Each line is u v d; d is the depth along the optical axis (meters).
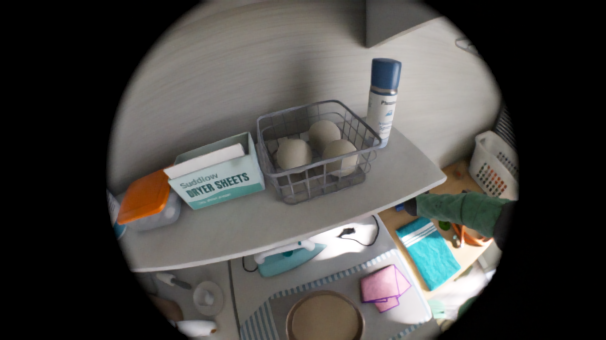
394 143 0.415
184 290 0.532
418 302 0.406
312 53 0.344
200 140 0.401
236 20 0.244
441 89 0.520
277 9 0.253
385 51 0.378
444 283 0.535
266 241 0.269
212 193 0.307
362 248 0.645
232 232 0.283
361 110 0.497
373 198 0.310
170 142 0.368
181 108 0.326
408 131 0.628
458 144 0.855
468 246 0.617
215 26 0.237
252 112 0.402
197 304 0.450
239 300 0.526
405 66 0.423
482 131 0.876
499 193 0.725
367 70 0.409
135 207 0.245
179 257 0.247
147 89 0.257
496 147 0.837
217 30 0.245
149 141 0.338
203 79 0.305
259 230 0.284
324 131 0.351
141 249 0.250
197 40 0.242
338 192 0.327
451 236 0.676
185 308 0.475
